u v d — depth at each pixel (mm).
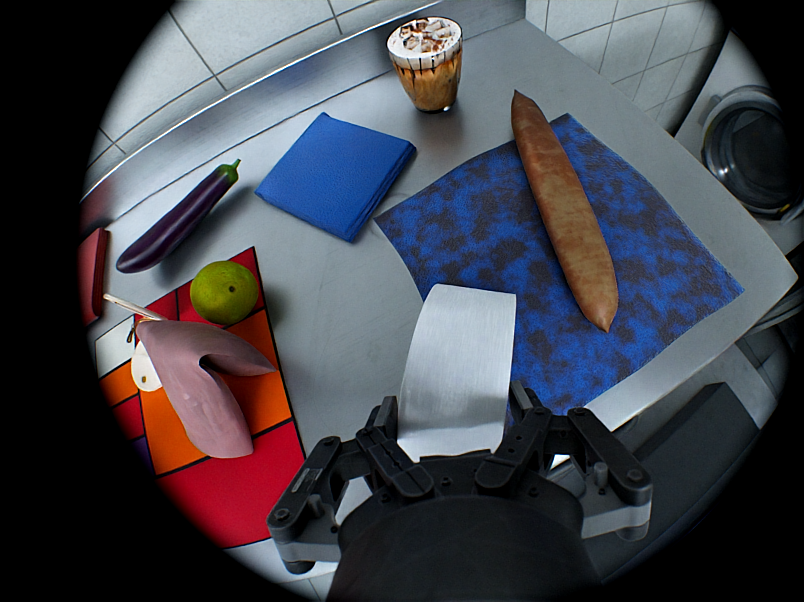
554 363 296
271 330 348
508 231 362
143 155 426
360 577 58
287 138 485
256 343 343
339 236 385
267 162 468
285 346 340
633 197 359
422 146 437
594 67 774
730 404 768
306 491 113
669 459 743
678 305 301
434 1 460
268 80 442
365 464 147
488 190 390
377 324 337
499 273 342
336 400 309
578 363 293
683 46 847
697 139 1088
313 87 484
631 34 728
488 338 188
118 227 466
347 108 494
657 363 283
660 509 693
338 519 262
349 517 100
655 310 303
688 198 350
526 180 389
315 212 386
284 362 332
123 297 401
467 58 509
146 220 460
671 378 275
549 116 430
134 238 447
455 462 126
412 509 73
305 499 109
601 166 383
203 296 302
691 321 292
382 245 378
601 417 271
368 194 387
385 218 391
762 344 1026
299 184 410
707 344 282
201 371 237
